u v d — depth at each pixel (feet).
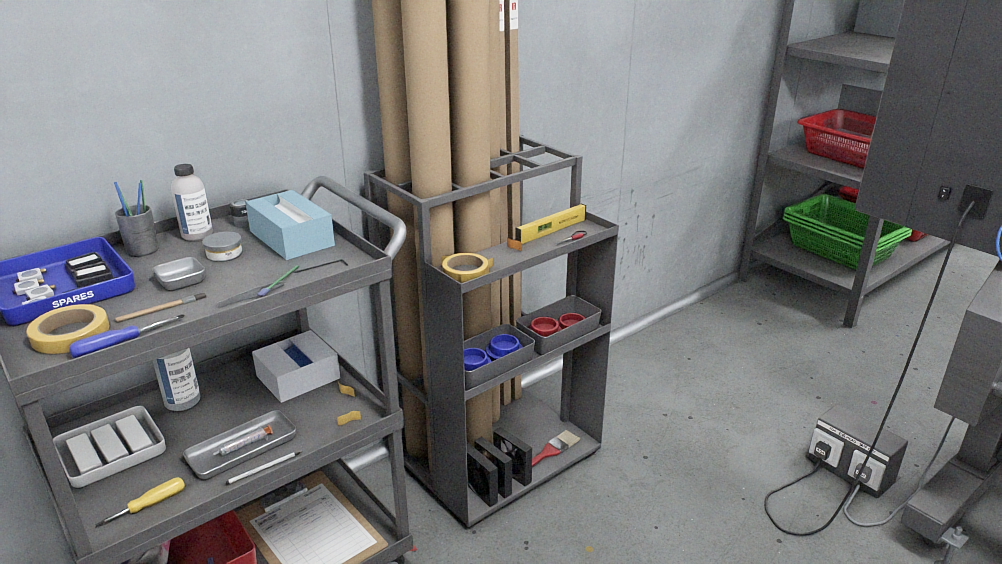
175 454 4.781
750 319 9.342
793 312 9.491
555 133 7.124
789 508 6.557
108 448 4.703
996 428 6.033
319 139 5.592
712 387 8.103
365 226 6.140
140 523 4.273
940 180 5.184
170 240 4.883
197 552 5.531
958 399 5.312
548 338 6.075
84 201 4.723
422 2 4.796
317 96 5.456
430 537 6.269
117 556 4.075
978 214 5.049
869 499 6.652
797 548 6.168
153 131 4.830
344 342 6.444
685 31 7.771
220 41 4.887
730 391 8.041
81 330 3.772
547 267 7.762
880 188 5.523
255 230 4.917
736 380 8.216
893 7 9.136
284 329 6.011
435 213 5.487
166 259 4.642
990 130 4.855
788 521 6.426
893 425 7.546
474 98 5.321
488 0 5.125
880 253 9.444
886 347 8.790
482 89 5.323
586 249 6.449
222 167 5.204
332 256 4.680
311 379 5.342
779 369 8.398
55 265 4.542
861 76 10.498
